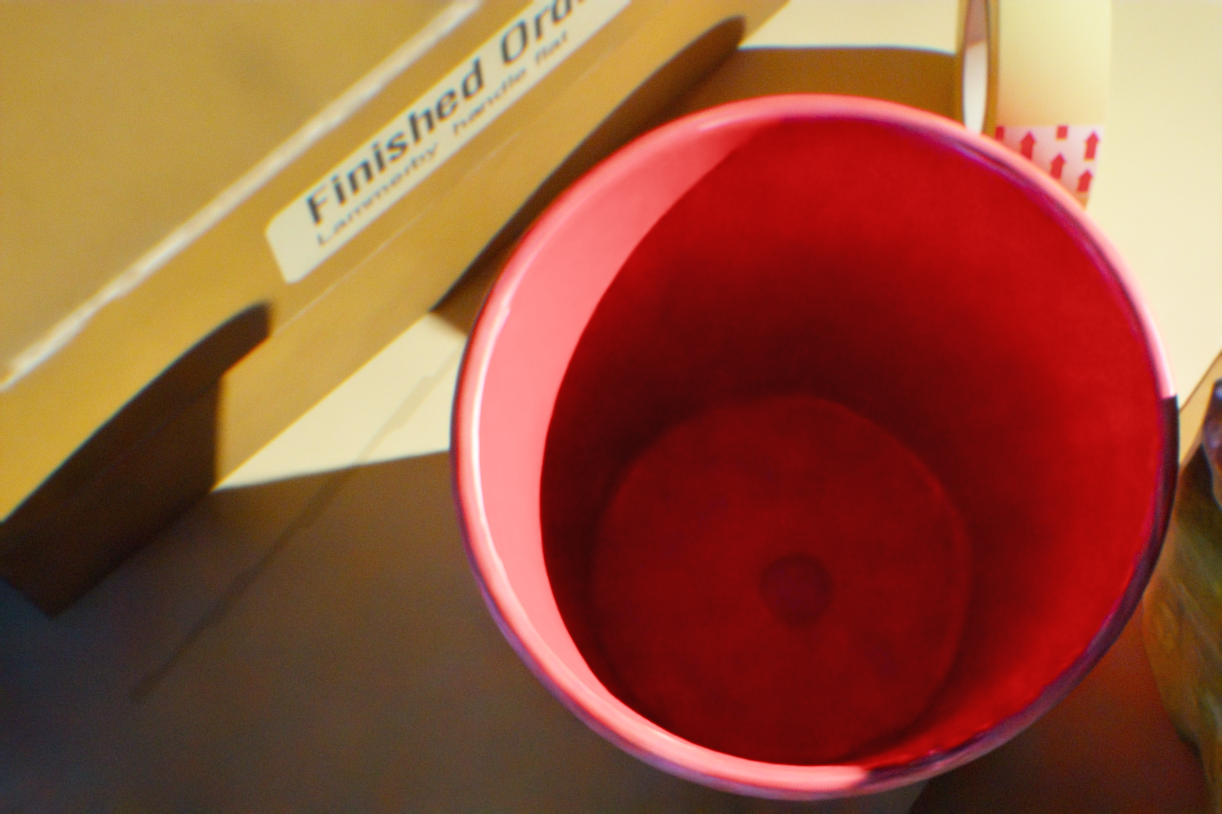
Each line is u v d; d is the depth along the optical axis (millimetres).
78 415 346
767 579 416
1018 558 394
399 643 420
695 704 414
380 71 330
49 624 416
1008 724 326
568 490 392
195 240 328
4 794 411
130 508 400
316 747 416
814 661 416
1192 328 438
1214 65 446
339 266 371
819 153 346
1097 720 425
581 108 406
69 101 327
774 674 415
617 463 413
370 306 406
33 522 365
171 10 330
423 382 427
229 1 331
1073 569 359
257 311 362
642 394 401
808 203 359
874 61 442
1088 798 423
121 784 413
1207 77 446
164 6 330
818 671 416
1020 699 329
